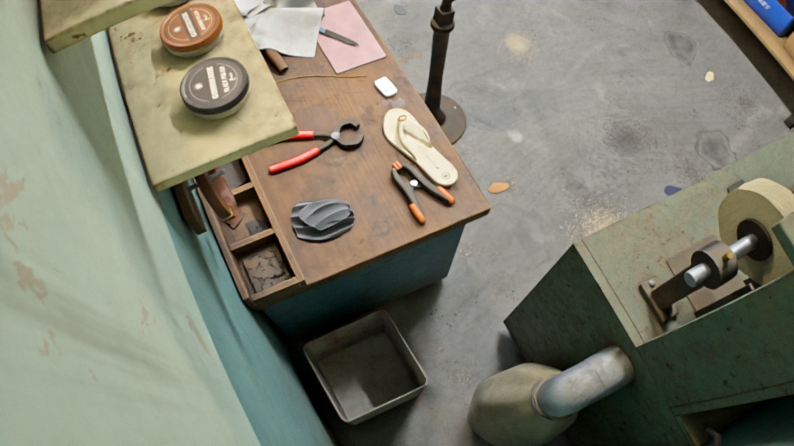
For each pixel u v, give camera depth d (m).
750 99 2.251
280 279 1.251
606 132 2.145
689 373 0.889
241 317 1.049
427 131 1.405
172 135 0.740
